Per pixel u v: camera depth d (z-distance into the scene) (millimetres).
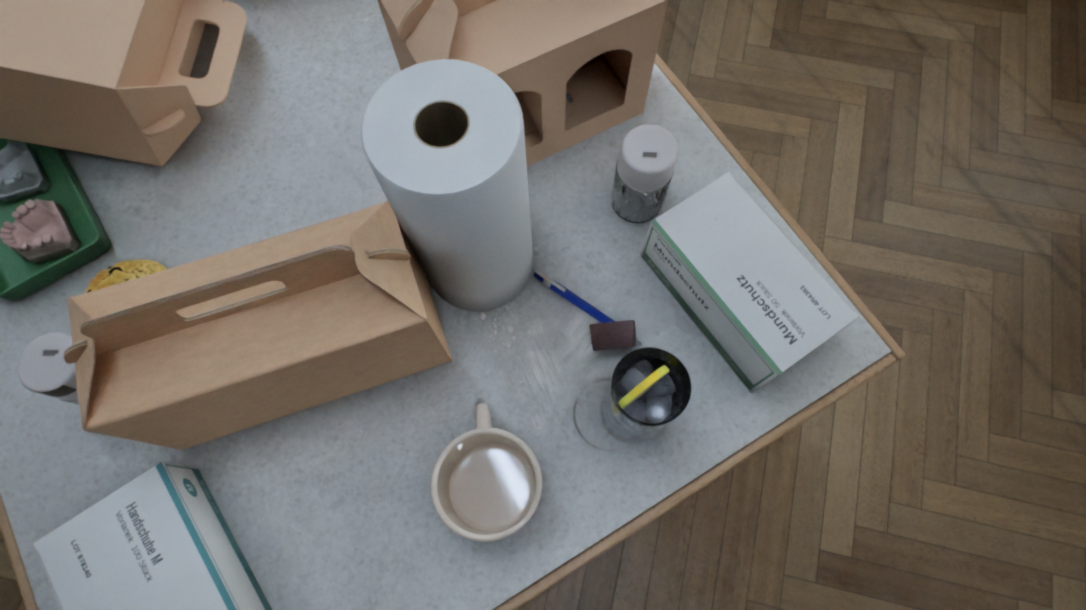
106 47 636
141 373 537
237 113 790
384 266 542
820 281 611
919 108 1761
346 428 664
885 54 1820
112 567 565
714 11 1884
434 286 677
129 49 642
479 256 562
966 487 1445
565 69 626
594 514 630
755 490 1456
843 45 1834
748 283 612
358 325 546
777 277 613
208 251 732
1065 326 1556
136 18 652
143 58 674
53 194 758
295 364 540
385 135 470
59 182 763
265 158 768
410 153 465
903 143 1728
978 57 1809
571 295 692
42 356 578
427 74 486
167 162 770
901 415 1500
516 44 593
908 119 1751
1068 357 1532
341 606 610
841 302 603
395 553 624
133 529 575
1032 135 1725
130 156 751
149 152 738
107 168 770
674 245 626
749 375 640
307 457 655
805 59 1822
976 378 1522
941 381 1522
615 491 637
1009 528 1415
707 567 1407
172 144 748
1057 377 1518
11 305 717
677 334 686
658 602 1388
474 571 617
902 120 1751
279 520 637
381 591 613
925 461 1465
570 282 708
